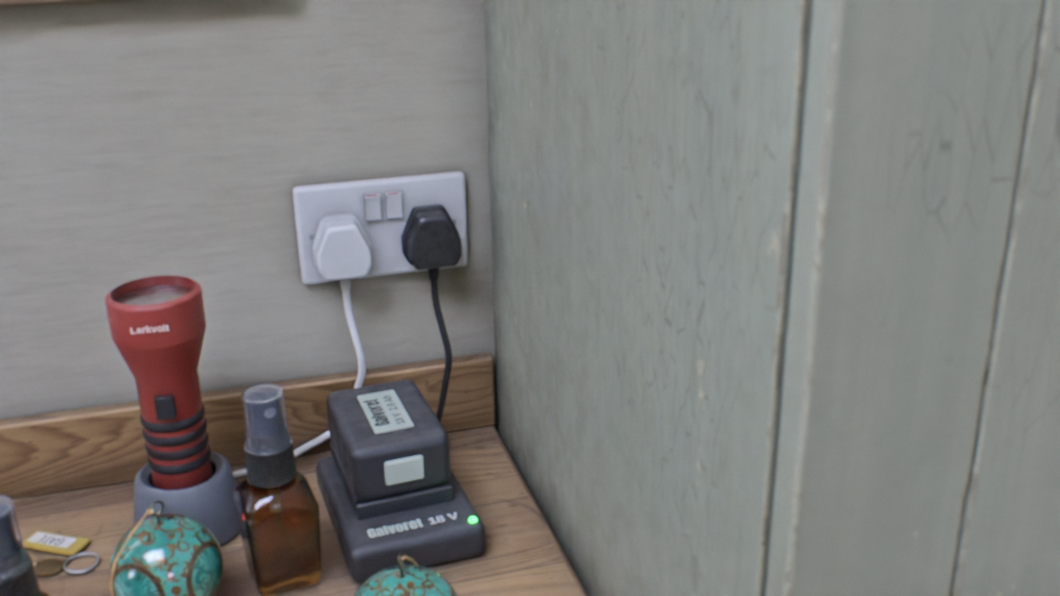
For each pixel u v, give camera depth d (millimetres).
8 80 789
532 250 815
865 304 434
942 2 395
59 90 801
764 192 450
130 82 814
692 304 537
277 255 895
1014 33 409
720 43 472
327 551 812
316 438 937
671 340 569
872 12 388
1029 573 522
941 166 421
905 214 424
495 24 840
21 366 866
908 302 440
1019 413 481
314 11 834
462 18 869
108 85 810
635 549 667
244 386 921
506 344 934
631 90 581
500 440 969
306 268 896
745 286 478
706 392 533
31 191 821
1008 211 438
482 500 875
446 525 789
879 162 412
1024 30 410
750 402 487
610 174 629
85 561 804
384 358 956
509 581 774
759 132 448
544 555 803
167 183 848
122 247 856
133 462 903
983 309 453
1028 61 415
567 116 693
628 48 577
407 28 859
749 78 450
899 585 498
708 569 558
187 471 803
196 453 804
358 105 870
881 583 494
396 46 862
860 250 424
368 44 855
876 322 439
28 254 837
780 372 461
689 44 503
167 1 801
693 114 508
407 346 959
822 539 473
